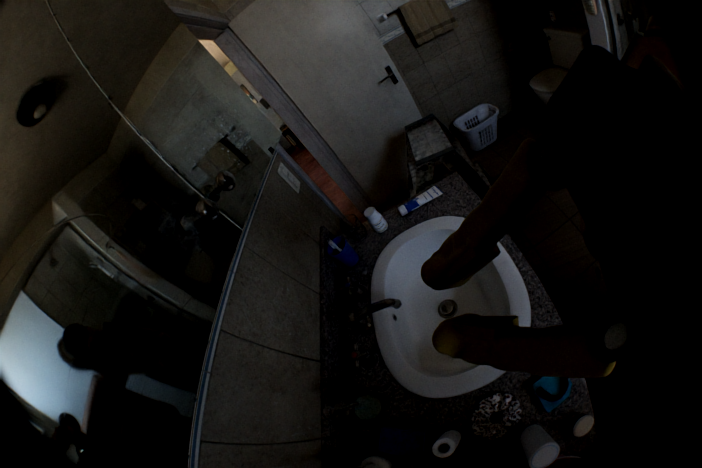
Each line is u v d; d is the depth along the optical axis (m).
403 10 1.192
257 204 0.585
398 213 0.751
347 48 1.311
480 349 0.066
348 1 1.125
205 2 1.032
